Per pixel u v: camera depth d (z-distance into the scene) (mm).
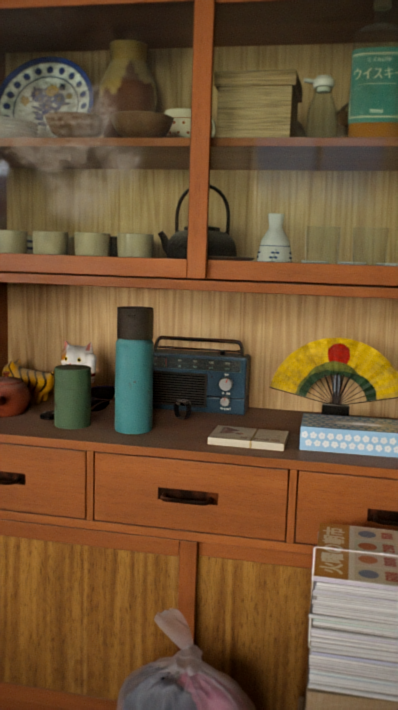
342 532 1143
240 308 1663
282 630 1339
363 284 1219
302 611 1326
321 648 994
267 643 1349
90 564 1386
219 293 1668
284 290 1226
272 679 1357
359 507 1251
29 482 1380
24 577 1421
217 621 1365
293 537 1284
